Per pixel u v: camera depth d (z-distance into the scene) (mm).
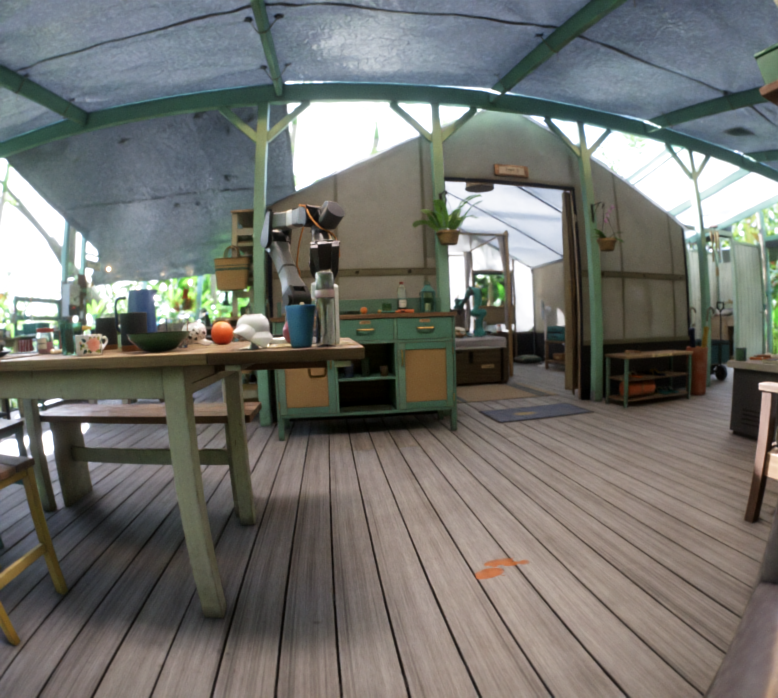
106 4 1433
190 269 7411
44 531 938
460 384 5676
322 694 756
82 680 604
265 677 797
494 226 7313
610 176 4121
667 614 891
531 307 8491
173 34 2089
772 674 194
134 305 1332
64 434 1674
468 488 2067
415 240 3836
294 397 3077
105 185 4330
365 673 837
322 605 1131
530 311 8493
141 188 4581
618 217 4148
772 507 1292
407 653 913
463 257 8244
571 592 1110
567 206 4205
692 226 5412
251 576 1272
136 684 667
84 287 5620
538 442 2788
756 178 4765
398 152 3775
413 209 3824
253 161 4505
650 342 4269
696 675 615
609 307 4157
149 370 979
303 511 1836
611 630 892
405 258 3831
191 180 4665
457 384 5696
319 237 1226
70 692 539
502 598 1132
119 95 2925
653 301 4257
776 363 2029
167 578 1190
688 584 999
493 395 4686
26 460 923
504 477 2186
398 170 3787
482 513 1764
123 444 2807
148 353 1008
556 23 2252
